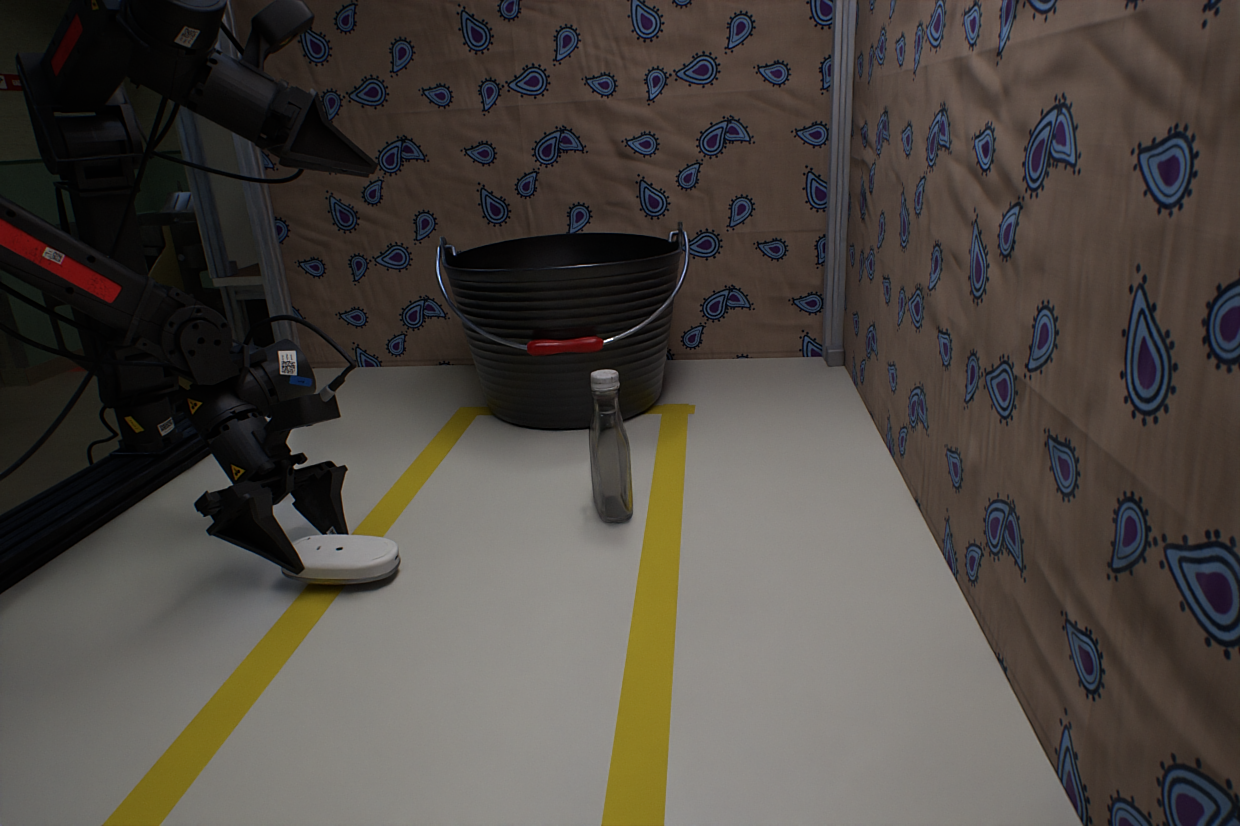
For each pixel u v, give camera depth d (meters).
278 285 1.394
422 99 1.288
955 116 0.683
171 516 0.911
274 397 0.782
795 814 0.475
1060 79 0.474
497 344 1.058
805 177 1.264
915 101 0.818
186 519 0.902
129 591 0.761
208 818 0.498
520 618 0.682
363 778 0.521
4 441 3.800
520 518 0.857
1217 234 0.327
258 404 0.772
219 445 0.741
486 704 0.582
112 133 0.861
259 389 0.769
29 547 0.799
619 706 0.572
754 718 0.553
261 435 0.749
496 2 1.227
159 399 1.016
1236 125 0.314
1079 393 0.455
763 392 1.201
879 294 1.015
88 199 0.868
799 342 1.356
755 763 0.515
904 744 0.523
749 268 1.322
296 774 0.528
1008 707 0.549
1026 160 0.528
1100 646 0.434
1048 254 0.495
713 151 1.266
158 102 5.581
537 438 1.076
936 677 0.582
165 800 0.513
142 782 0.529
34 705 0.610
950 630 0.633
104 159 0.856
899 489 0.871
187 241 2.539
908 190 0.854
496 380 1.096
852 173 1.204
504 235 1.349
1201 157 0.337
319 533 0.851
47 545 0.827
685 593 0.704
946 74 0.707
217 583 0.765
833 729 0.539
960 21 0.665
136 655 0.663
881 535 0.780
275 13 0.685
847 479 0.902
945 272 0.719
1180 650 0.358
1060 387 0.480
